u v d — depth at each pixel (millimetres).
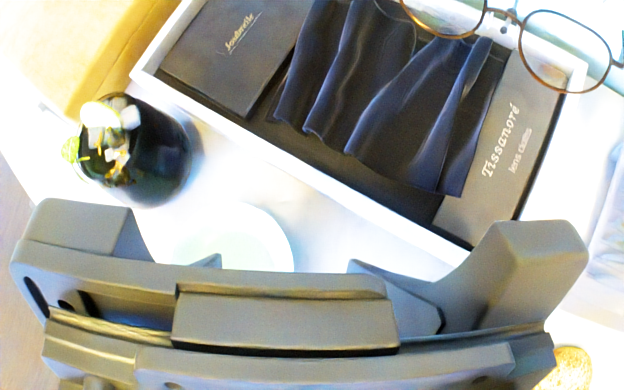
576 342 286
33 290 52
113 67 431
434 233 340
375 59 395
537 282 68
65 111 389
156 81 421
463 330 78
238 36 427
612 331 278
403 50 385
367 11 392
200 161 412
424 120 368
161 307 55
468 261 79
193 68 425
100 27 415
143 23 445
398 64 380
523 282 67
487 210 320
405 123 370
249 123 407
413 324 102
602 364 269
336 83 368
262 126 401
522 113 340
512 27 366
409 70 359
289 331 50
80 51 410
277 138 394
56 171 449
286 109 370
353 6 388
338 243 360
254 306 52
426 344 57
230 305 52
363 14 388
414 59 363
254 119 408
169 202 403
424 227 344
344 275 57
